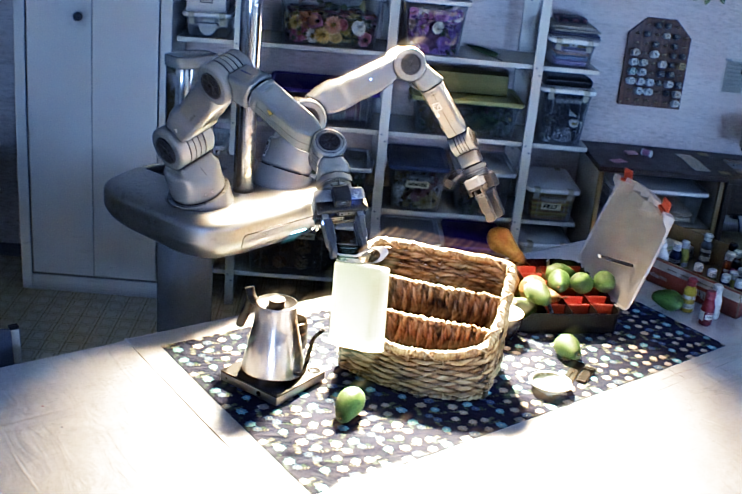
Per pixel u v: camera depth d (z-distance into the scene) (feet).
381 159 12.791
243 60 6.412
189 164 7.375
